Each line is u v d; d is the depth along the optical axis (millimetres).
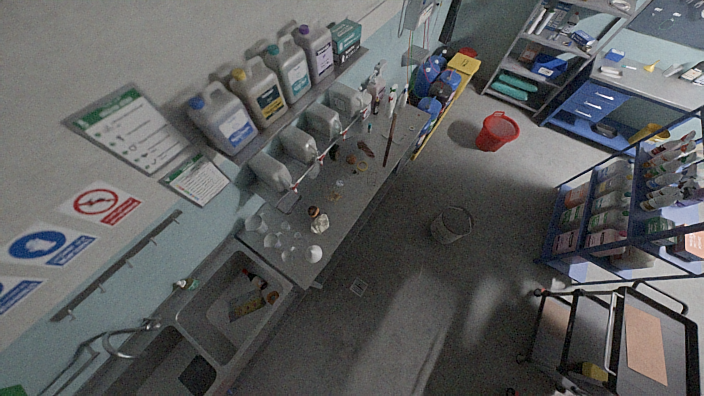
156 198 1003
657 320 1463
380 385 1948
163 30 731
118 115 743
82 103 663
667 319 1469
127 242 996
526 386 1961
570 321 1742
